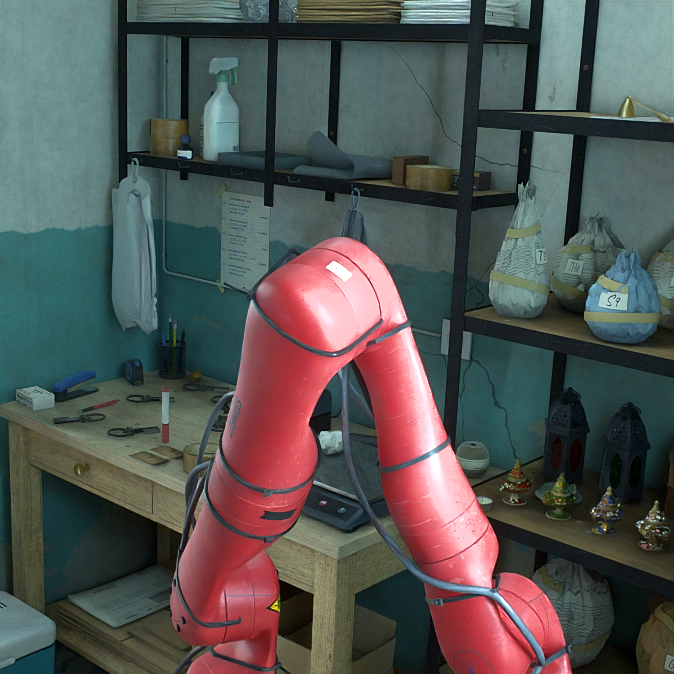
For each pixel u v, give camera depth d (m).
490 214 2.482
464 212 2.039
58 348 3.085
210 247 3.131
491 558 0.894
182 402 2.960
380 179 2.572
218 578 1.053
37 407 2.840
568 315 2.138
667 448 2.278
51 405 2.867
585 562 1.981
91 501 3.277
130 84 3.098
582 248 2.136
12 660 2.640
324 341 0.822
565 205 2.352
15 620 2.753
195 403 2.956
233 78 2.862
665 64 2.157
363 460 2.417
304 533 2.165
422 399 0.888
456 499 0.880
